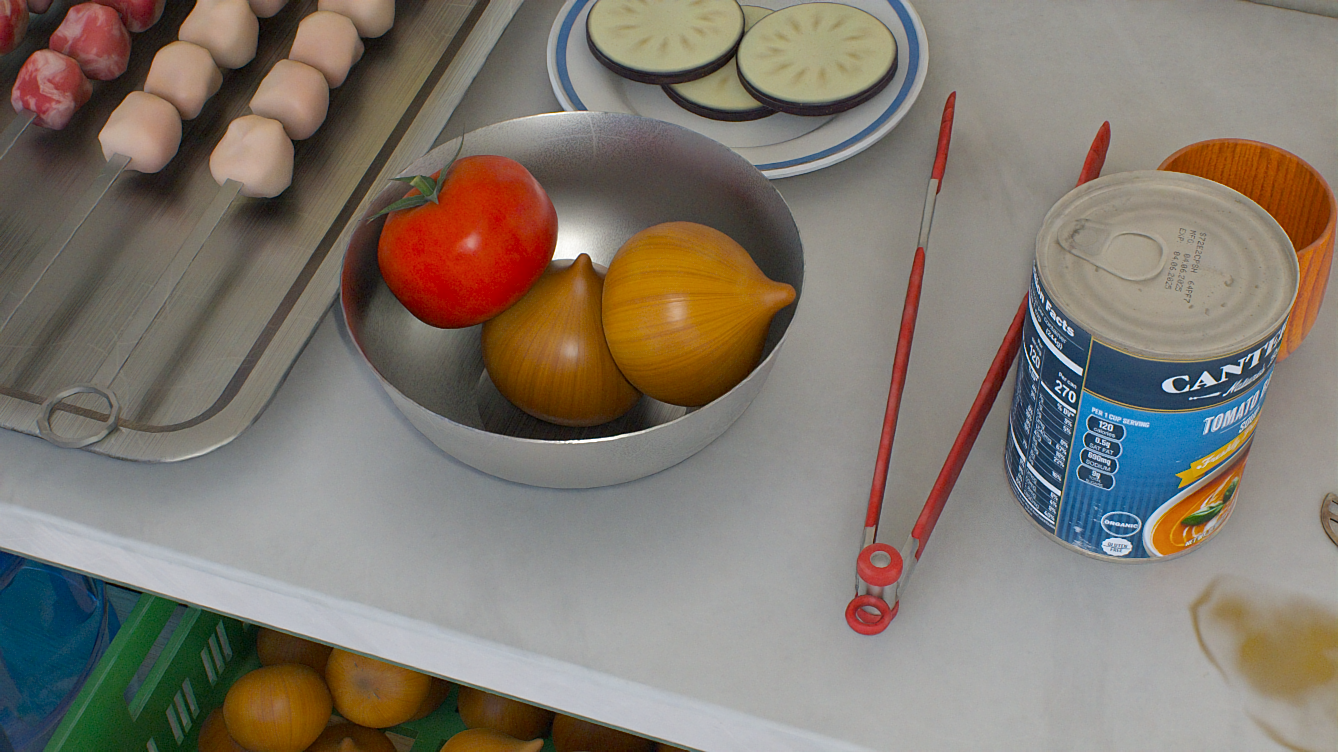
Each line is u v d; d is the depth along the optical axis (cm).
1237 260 70.3
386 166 87.3
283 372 79.6
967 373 81.8
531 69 94.7
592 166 82.5
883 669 72.7
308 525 77.5
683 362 73.0
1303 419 79.9
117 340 83.5
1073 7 96.8
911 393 81.2
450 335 81.3
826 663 72.9
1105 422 70.4
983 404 77.7
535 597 75.0
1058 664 72.7
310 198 88.8
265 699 128.4
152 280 85.8
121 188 89.5
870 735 70.9
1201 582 74.9
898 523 76.9
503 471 73.2
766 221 78.9
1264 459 78.6
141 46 95.9
